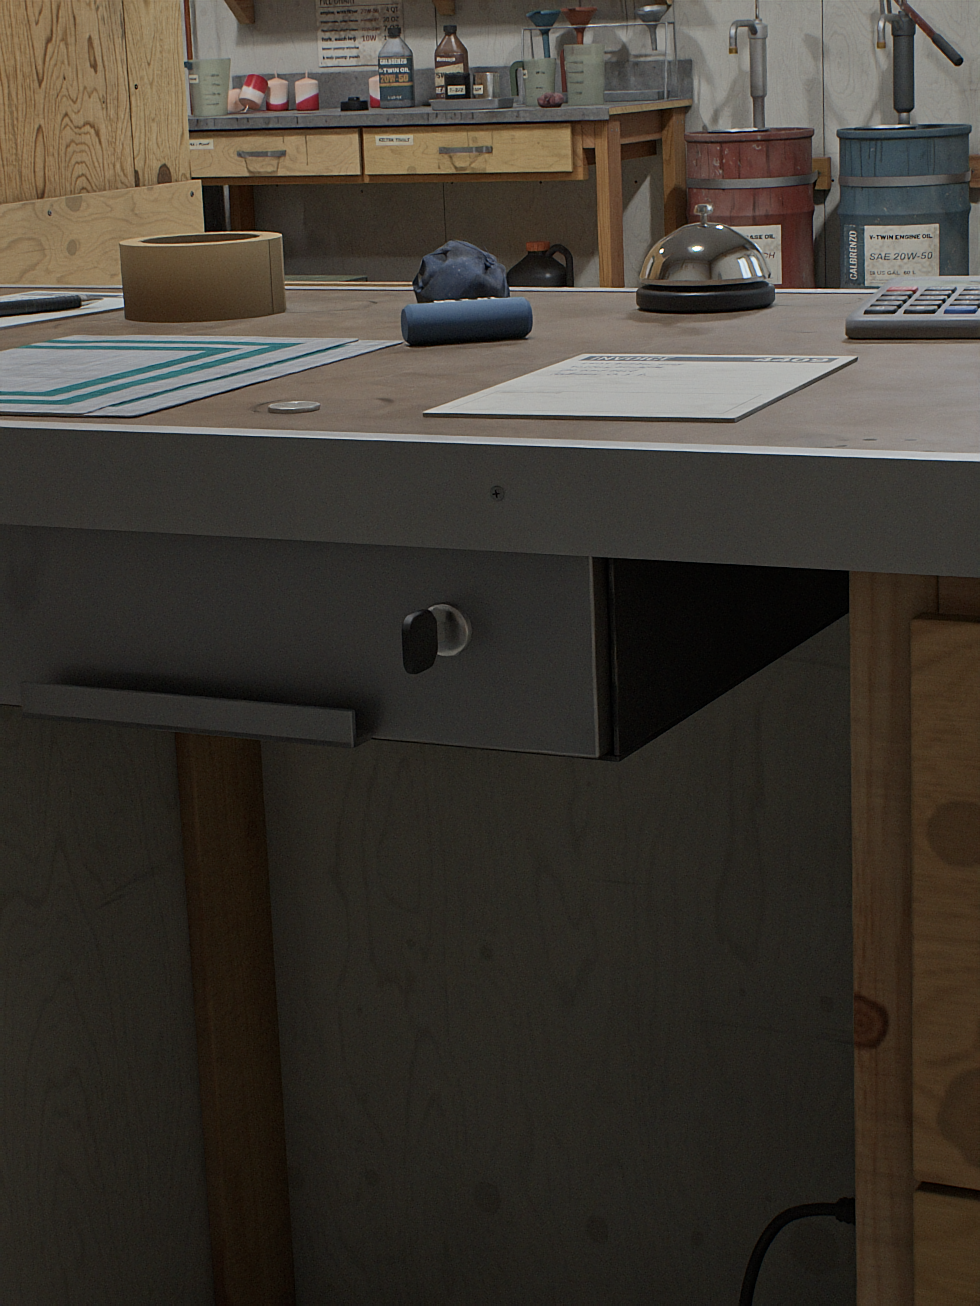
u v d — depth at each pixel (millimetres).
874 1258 1134
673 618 1185
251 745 1856
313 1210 1941
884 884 1092
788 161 7126
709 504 1062
